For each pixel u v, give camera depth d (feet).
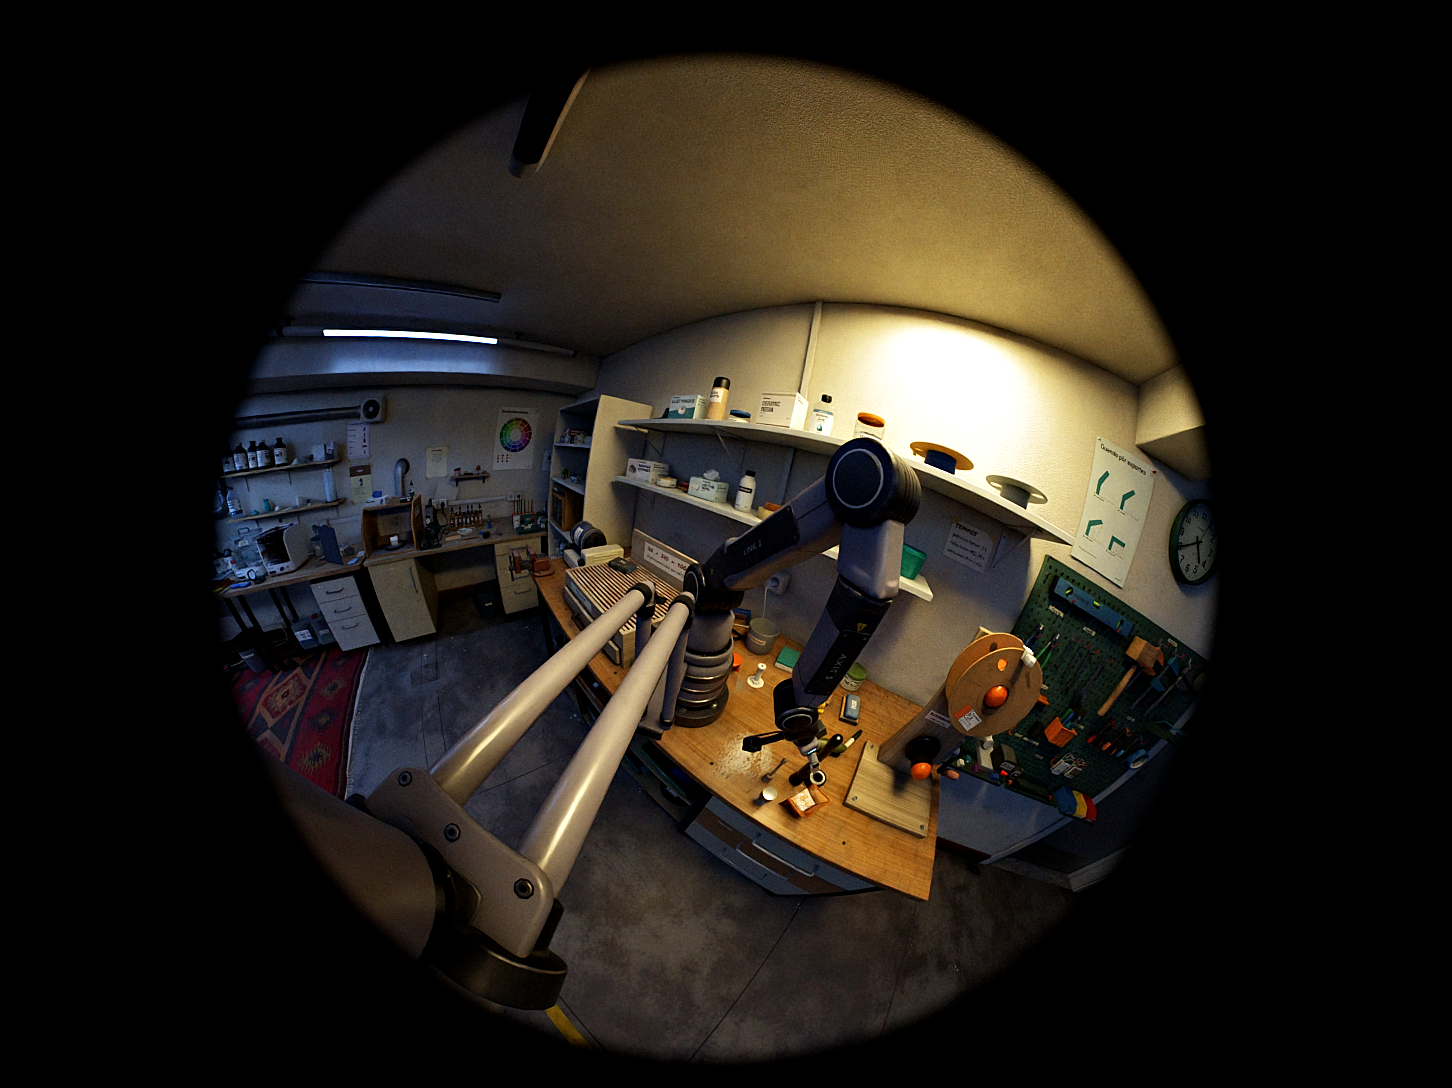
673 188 0.621
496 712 0.215
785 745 1.705
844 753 1.617
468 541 4.267
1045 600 1.123
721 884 1.629
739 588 1.366
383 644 2.538
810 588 3.048
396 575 2.678
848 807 1.120
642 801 2.796
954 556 1.898
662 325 3.557
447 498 4.488
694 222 1.053
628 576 3.017
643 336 4.072
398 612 2.785
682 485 3.678
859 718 2.007
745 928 0.966
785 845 1.081
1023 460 1.182
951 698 0.929
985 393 1.282
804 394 2.586
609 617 0.571
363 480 2.059
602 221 0.909
